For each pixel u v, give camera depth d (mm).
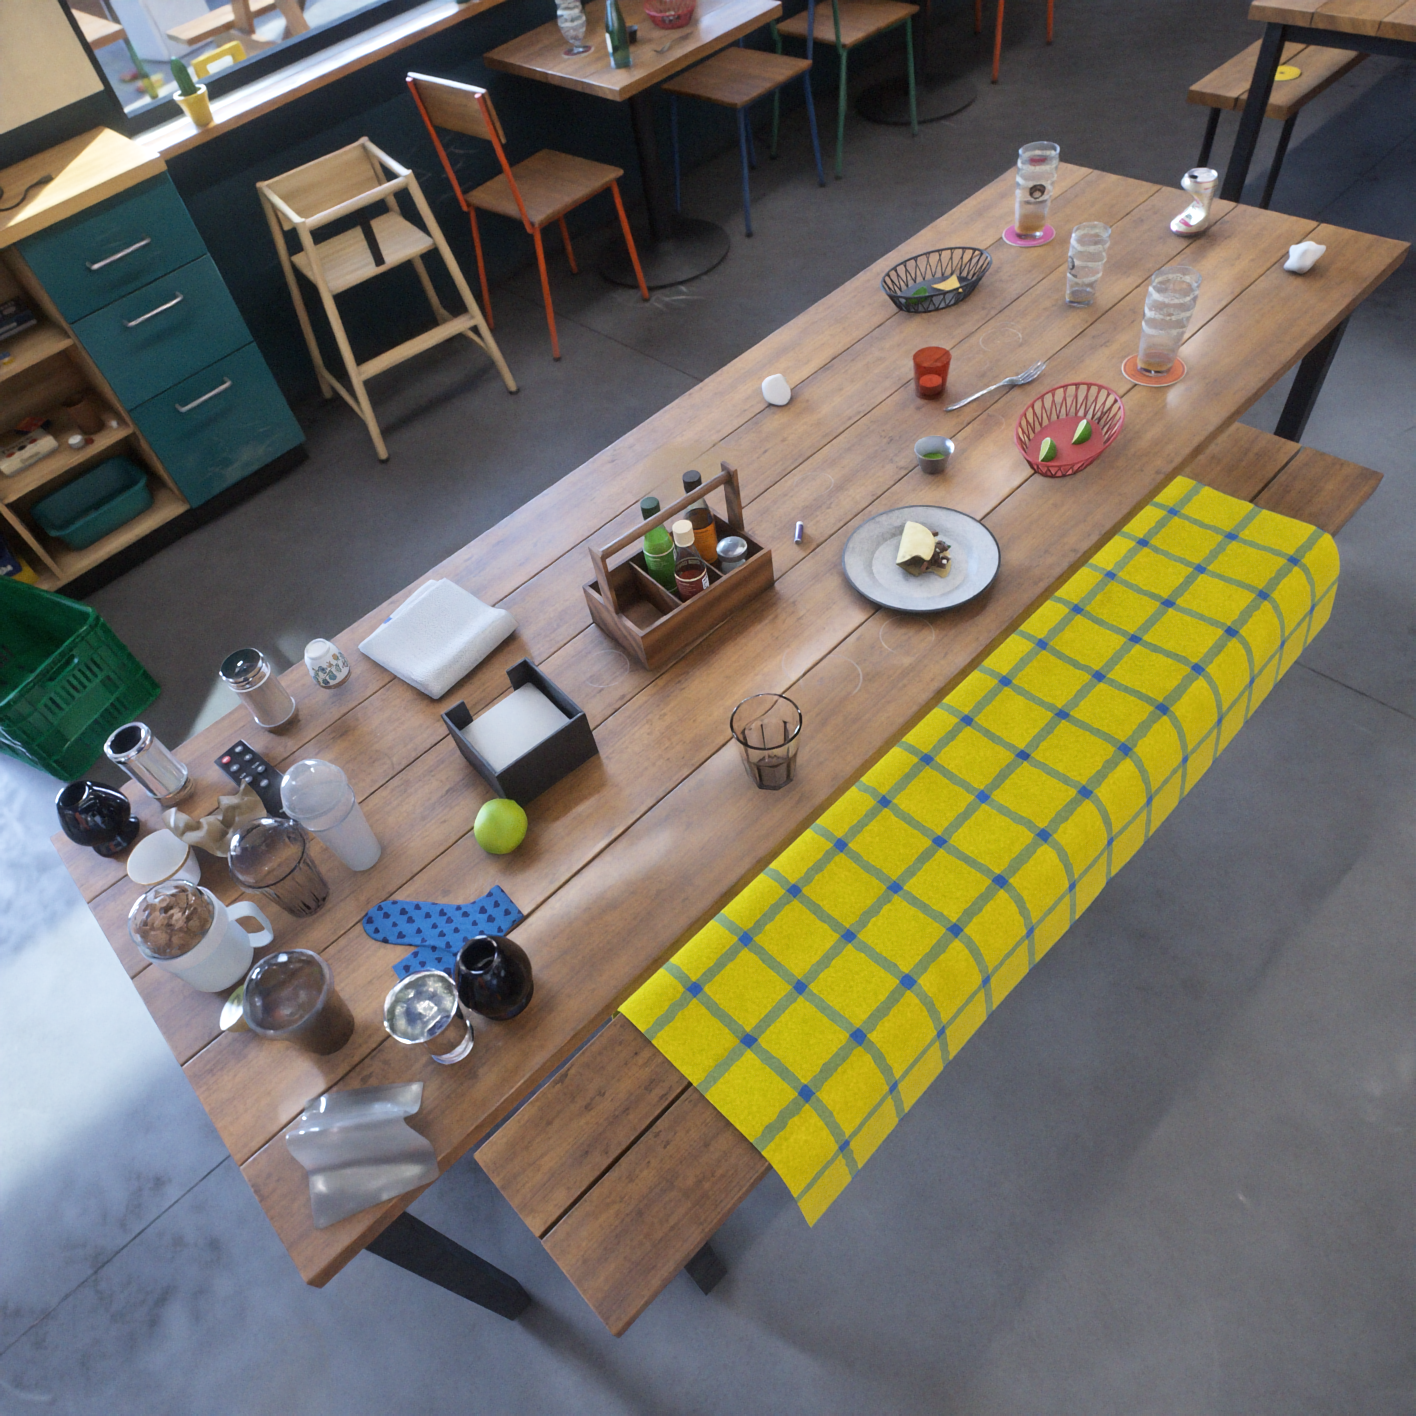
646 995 1449
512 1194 1313
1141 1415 1416
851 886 1506
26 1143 1951
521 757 1267
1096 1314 1499
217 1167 1860
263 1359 1646
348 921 1263
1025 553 1464
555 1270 1658
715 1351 1550
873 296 1957
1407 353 2720
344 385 3531
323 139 3100
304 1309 1683
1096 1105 1679
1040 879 1477
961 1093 1727
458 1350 1608
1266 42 2576
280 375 3402
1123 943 1842
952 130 3990
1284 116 2786
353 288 3417
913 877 1498
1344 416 2608
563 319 3563
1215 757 1746
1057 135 3821
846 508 1587
